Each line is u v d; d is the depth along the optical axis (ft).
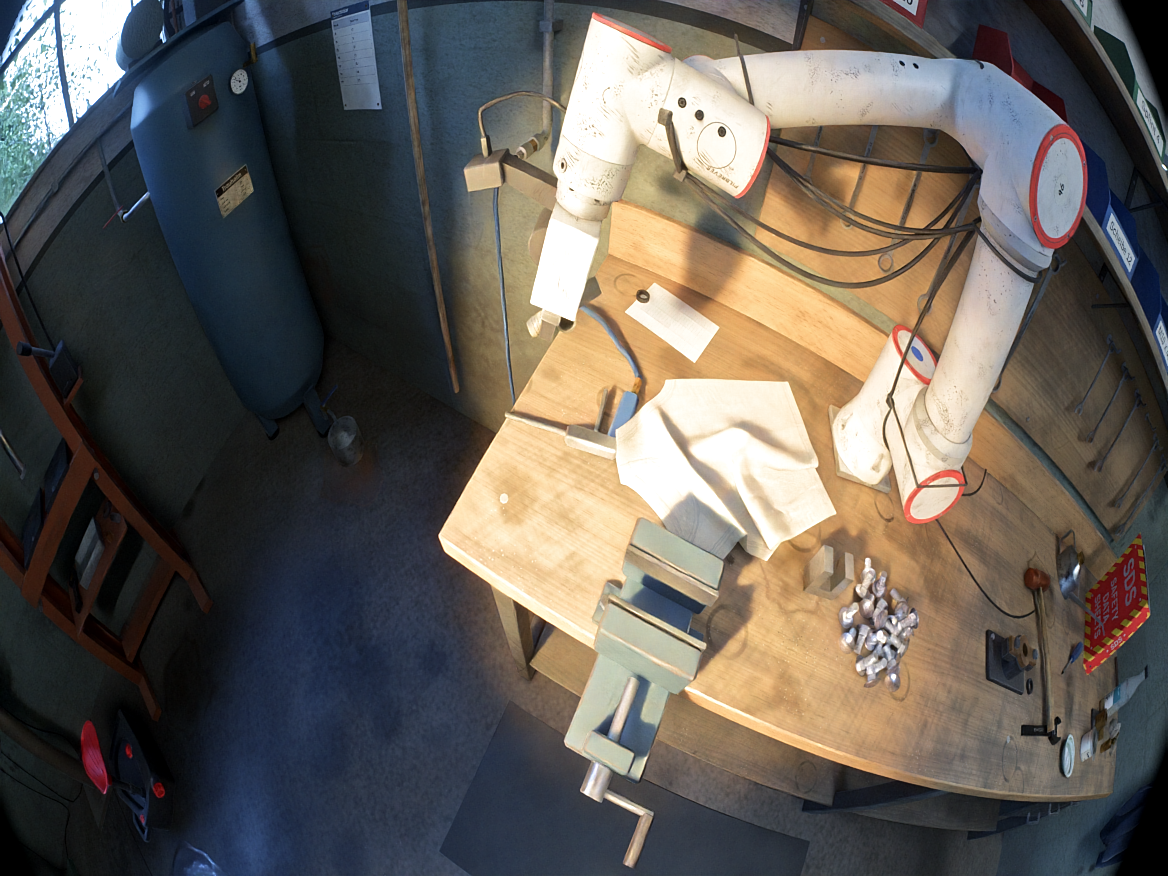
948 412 1.272
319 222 4.912
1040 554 1.830
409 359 5.874
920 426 1.446
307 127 3.850
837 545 1.977
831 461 2.268
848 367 2.671
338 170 4.104
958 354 1.147
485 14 2.396
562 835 3.375
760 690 1.606
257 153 3.205
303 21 2.849
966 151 0.902
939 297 1.976
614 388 2.471
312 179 4.411
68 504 1.901
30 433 1.545
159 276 3.502
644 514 2.056
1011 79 0.522
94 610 2.834
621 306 2.867
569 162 1.176
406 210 4.047
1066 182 0.419
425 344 5.424
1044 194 0.507
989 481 2.227
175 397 4.293
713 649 1.712
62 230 1.591
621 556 1.938
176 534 4.439
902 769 1.305
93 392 2.710
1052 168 0.439
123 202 2.514
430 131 3.284
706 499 2.006
